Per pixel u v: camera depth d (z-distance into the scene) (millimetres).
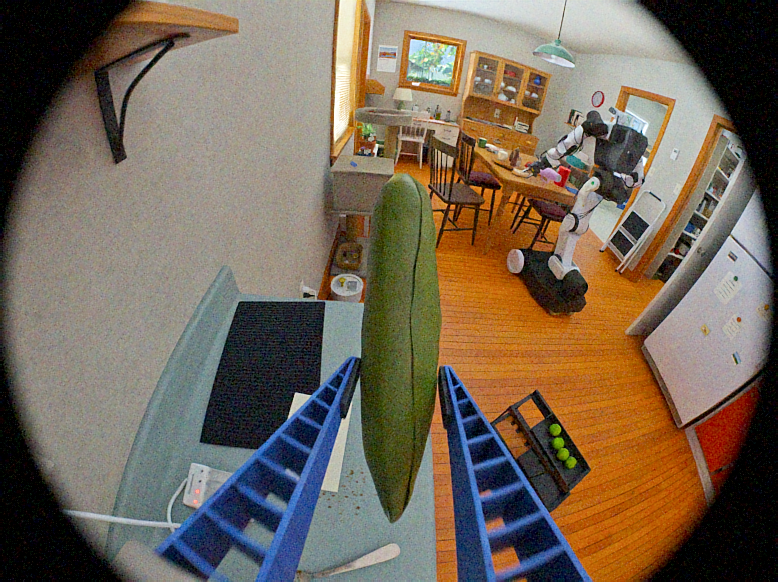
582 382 1409
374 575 240
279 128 699
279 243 872
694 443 952
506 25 2503
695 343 1044
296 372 457
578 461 847
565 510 869
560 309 1730
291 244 1009
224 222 505
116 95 163
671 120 1435
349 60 1760
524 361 1512
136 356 275
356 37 1652
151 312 310
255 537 256
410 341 102
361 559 251
